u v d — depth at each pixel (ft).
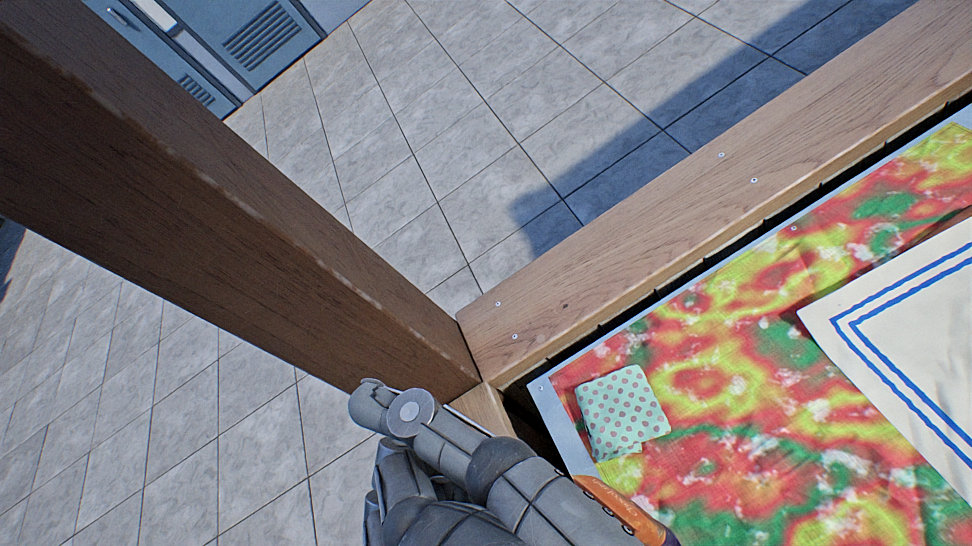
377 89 12.300
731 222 2.490
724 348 2.269
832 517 1.807
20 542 9.850
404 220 9.237
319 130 12.659
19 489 10.843
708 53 7.758
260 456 7.961
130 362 11.329
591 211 7.297
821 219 2.353
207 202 1.587
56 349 13.499
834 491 1.840
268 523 7.223
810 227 2.358
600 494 1.623
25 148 1.334
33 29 1.245
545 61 9.637
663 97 7.739
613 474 2.224
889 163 2.334
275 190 1.909
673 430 2.198
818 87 2.638
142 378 10.750
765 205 2.468
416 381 2.534
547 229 7.513
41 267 17.389
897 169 2.304
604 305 2.593
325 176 11.379
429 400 0.656
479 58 10.808
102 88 1.345
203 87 15.315
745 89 7.088
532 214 7.812
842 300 2.060
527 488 0.527
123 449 9.785
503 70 10.151
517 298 2.873
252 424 8.417
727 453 2.059
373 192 10.161
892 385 1.912
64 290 15.339
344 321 2.108
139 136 1.402
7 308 16.937
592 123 8.188
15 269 18.649
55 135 1.336
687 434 2.164
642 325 2.506
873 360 1.980
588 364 2.538
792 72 6.860
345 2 15.159
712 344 2.302
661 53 8.245
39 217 1.457
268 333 2.018
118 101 1.373
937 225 2.114
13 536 10.073
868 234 2.223
